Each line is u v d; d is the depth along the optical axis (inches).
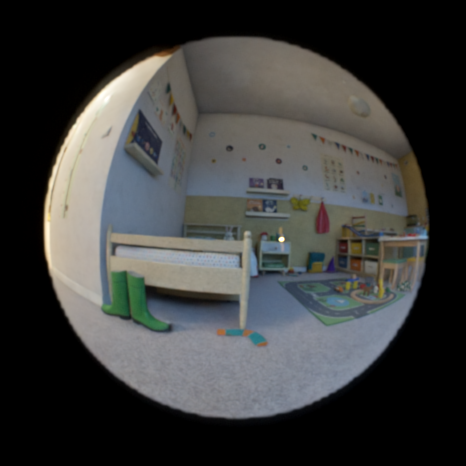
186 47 37.24
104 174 30.71
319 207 101.43
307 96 77.90
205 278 30.88
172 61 39.50
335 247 99.83
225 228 99.60
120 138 32.12
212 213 100.12
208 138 103.57
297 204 99.21
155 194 59.13
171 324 29.36
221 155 102.77
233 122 104.76
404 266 41.27
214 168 102.09
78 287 28.11
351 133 103.60
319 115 94.31
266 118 105.47
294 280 75.34
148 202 54.11
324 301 43.84
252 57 51.61
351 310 33.78
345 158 104.58
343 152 104.93
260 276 84.75
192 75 65.68
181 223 94.90
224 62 56.55
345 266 87.36
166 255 32.06
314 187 102.31
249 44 39.38
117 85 33.68
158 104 46.37
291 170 102.81
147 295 43.63
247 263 30.90
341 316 31.66
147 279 30.63
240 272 31.06
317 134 105.43
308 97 78.62
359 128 92.80
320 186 102.45
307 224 100.51
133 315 26.34
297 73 59.19
